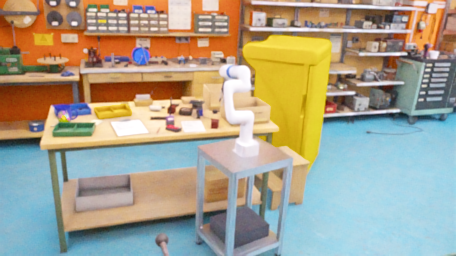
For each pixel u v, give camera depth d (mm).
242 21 5032
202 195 2752
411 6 5631
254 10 4801
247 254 2619
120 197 2943
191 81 4602
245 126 2489
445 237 3155
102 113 2971
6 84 3940
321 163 4338
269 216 3302
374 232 3167
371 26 5343
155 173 3505
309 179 3967
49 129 2628
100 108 3006
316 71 3539
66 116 2698
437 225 3311
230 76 2574
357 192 3769
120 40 4676
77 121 2796
